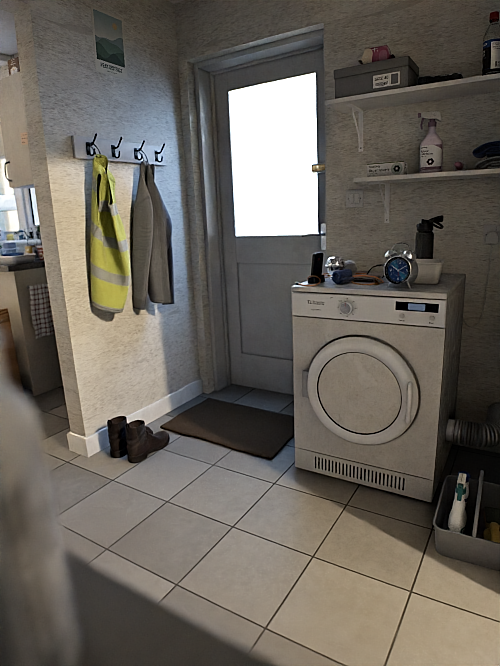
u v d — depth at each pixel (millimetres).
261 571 1470
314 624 1258
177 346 2794
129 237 2375
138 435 2168
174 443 2365
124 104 2251
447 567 1435
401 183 2069
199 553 1565
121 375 2421
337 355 1770
